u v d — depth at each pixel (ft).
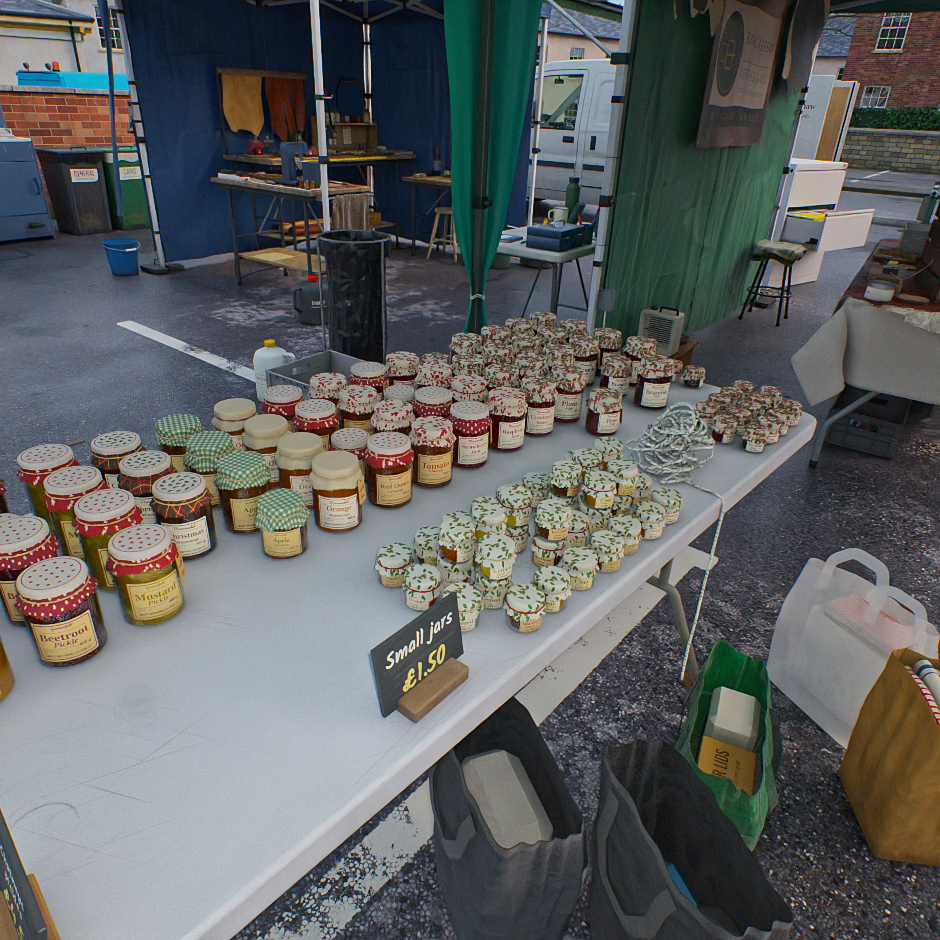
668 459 4.173
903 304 8.106
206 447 3.407
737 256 15.799
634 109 9.554
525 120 19.742
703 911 3.276
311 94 20.927
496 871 3.093
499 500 3.236
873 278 8.741
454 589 2.817
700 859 3.793
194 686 2.498
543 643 2.774
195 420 3.682
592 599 3.031
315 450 3.467
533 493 3.642
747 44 11.786
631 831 3.314
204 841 1.983
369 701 2.468
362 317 11.216
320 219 20.862
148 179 17.638
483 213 8.947
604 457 3.730
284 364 10.459
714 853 3.597
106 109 25.387
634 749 3.683
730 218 14.531
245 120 19.076
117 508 2.808
